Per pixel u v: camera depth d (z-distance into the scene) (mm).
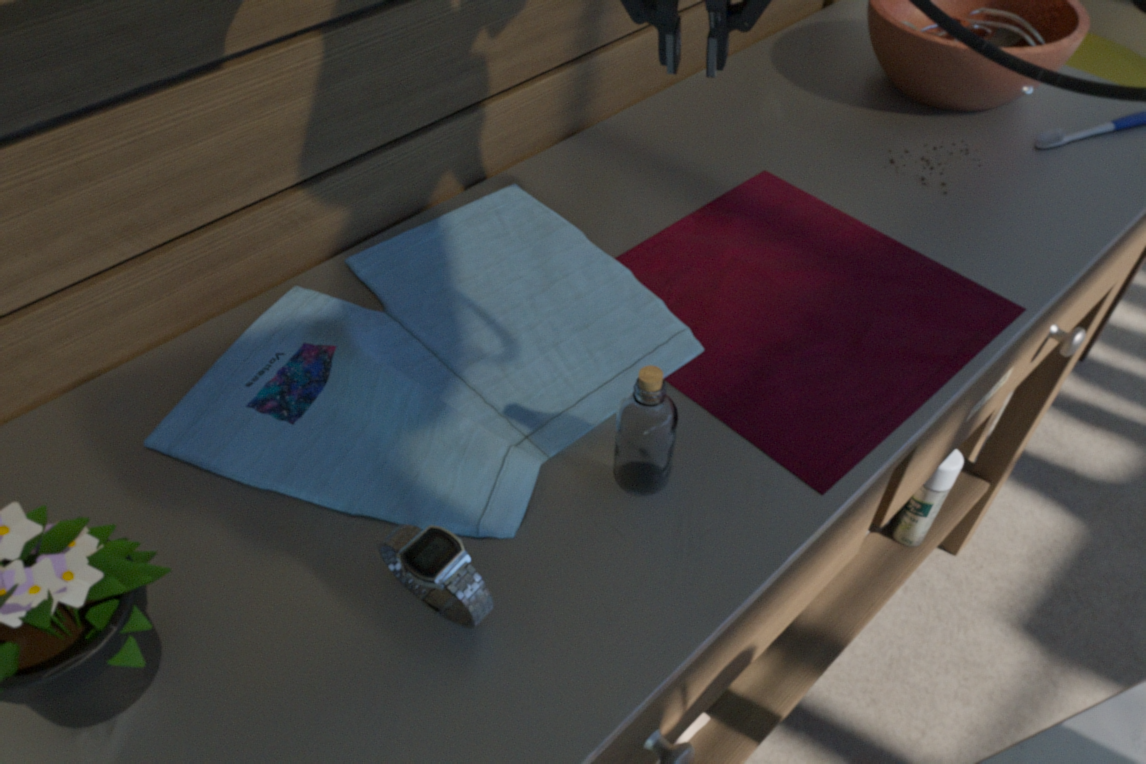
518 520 571
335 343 662
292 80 670
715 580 548
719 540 568
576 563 556
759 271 755
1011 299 731
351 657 512
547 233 783
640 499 590
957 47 856
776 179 852
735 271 755
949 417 713
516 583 546
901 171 863
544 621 528
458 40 761
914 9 1008
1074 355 1141
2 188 567
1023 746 517
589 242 777
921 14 1011
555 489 596
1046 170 864
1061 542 1509
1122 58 1324
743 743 1076
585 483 600
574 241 777
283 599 539
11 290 606
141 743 478
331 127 717
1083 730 524
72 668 427
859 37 1064
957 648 1375
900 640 1384
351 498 585
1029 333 768
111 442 625
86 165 596
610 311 712
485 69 800
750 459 614
